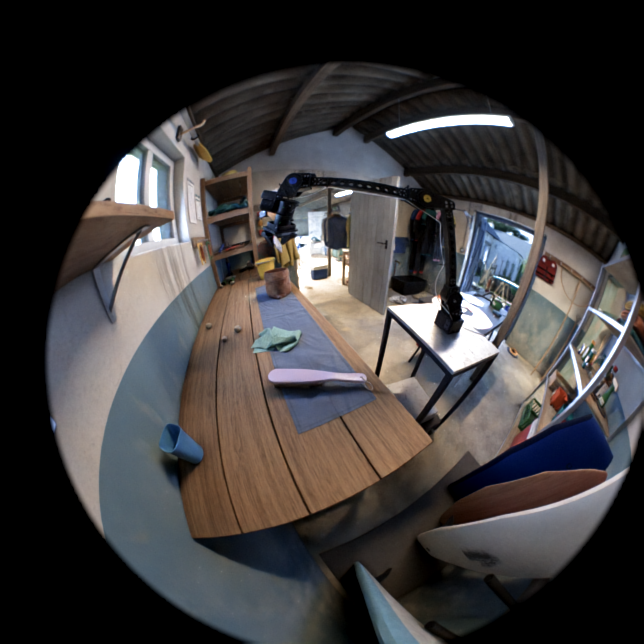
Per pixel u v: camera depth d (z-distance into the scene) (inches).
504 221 54.23
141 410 7.12
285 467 11.24
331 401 15.99
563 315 42.26
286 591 6.60
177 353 16.41
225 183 26.69
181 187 10.86
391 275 129.49
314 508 9.08
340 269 179.12
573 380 41.03
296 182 11.68
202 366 18.53
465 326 28.36
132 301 7.17
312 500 9.53
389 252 74.15
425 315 30.04
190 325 22.20
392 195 13.84
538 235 18.96
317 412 15.06
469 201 63.87
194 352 20.59
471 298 57.73
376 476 11.03
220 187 28.15
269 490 9.69
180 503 6.39
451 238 16.58
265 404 15.36
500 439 42.60
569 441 8.11
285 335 23.38
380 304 97.02
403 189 12.85
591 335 22.93
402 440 13.20
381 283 89.05
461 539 12.34
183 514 5.79
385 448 12.73
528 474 14.24
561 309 42.56
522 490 11.29
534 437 14.84
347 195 151.77
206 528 5.80
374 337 83.41
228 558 5.95
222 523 6.68
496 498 15.28
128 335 6.80
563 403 22.13
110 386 3.95
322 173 56.46
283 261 74.45
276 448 12.33
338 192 149.44
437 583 11.25
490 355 22.29
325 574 18.11
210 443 11.55
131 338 7.25
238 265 72.84
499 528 7.36
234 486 9.32
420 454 43.04
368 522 29.68
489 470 22.50
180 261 18.23
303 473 11.03
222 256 39.64
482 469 24.28
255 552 10.10
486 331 39.57
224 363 19.15
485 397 56.89
